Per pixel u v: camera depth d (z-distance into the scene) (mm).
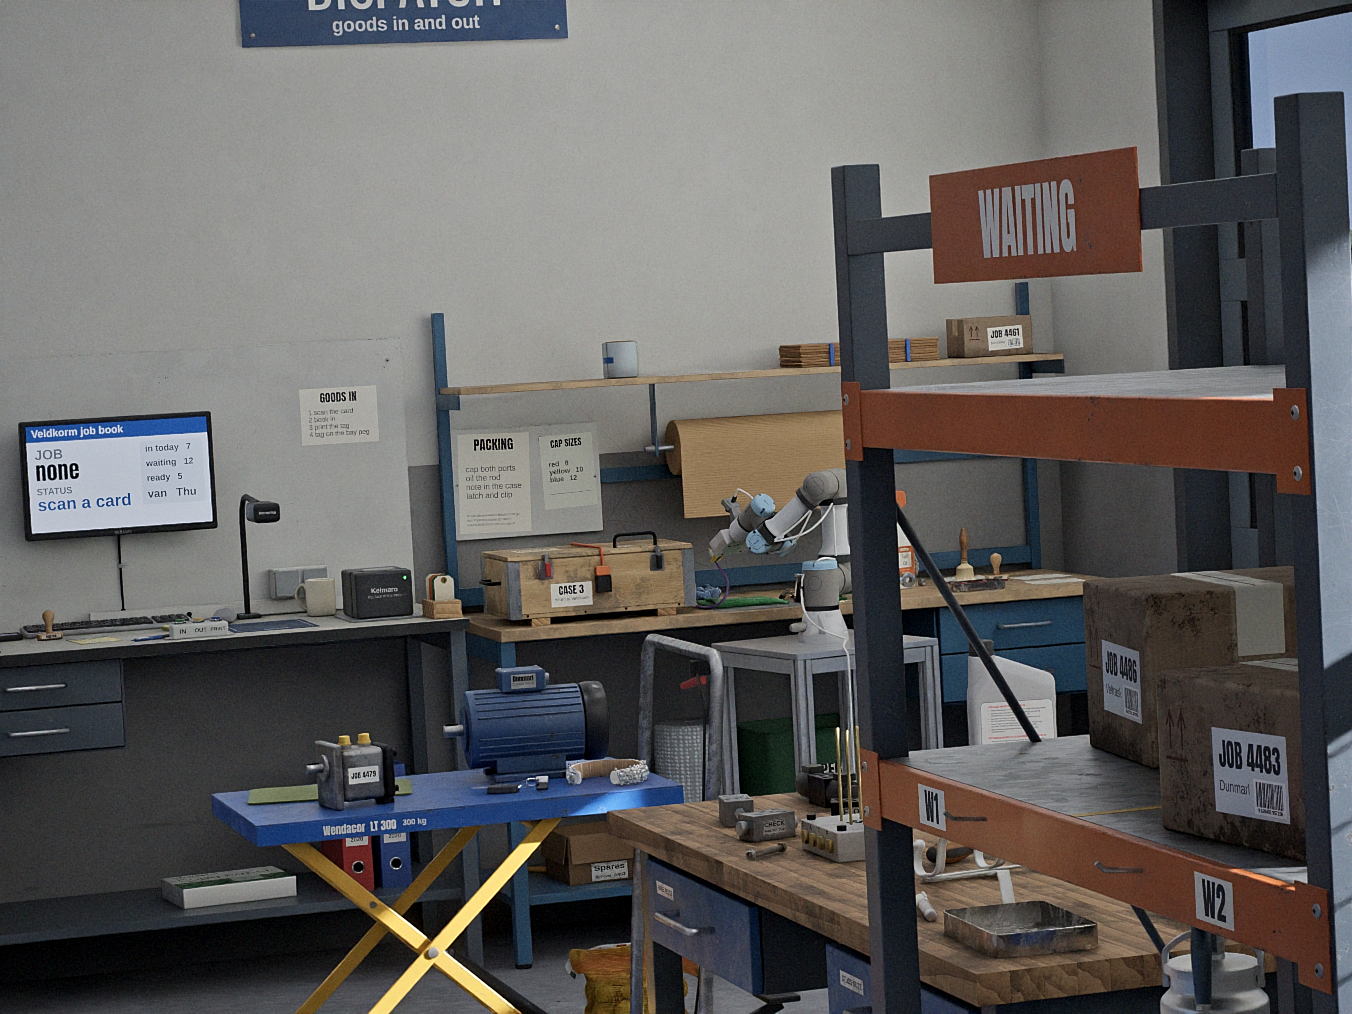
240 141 9195
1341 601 2261
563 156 9461
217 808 6848
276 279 9237
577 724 6879
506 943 9286
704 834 5385
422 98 9338
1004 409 2740
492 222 9408
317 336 9276
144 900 8961
